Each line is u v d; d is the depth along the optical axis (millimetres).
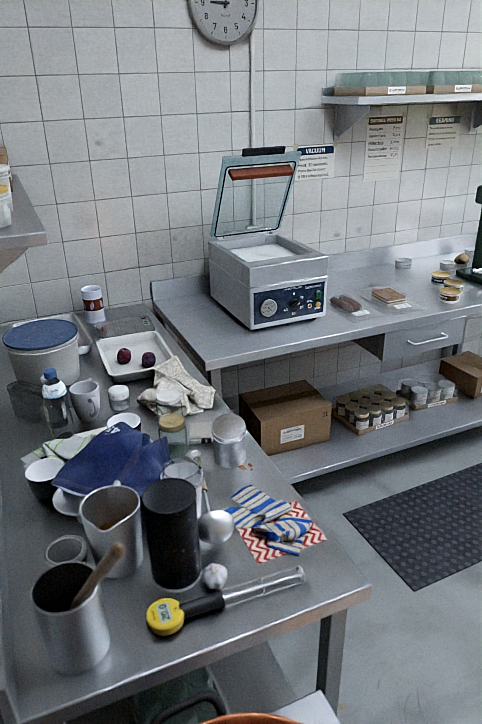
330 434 2712
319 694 1035
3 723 858
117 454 1338
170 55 2159
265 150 2117
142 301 2536
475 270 2617
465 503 2534
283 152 2155
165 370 1859
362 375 3264
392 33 2478
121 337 2085
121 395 1668
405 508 2515
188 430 1585
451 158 2883
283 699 1551
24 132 2071
